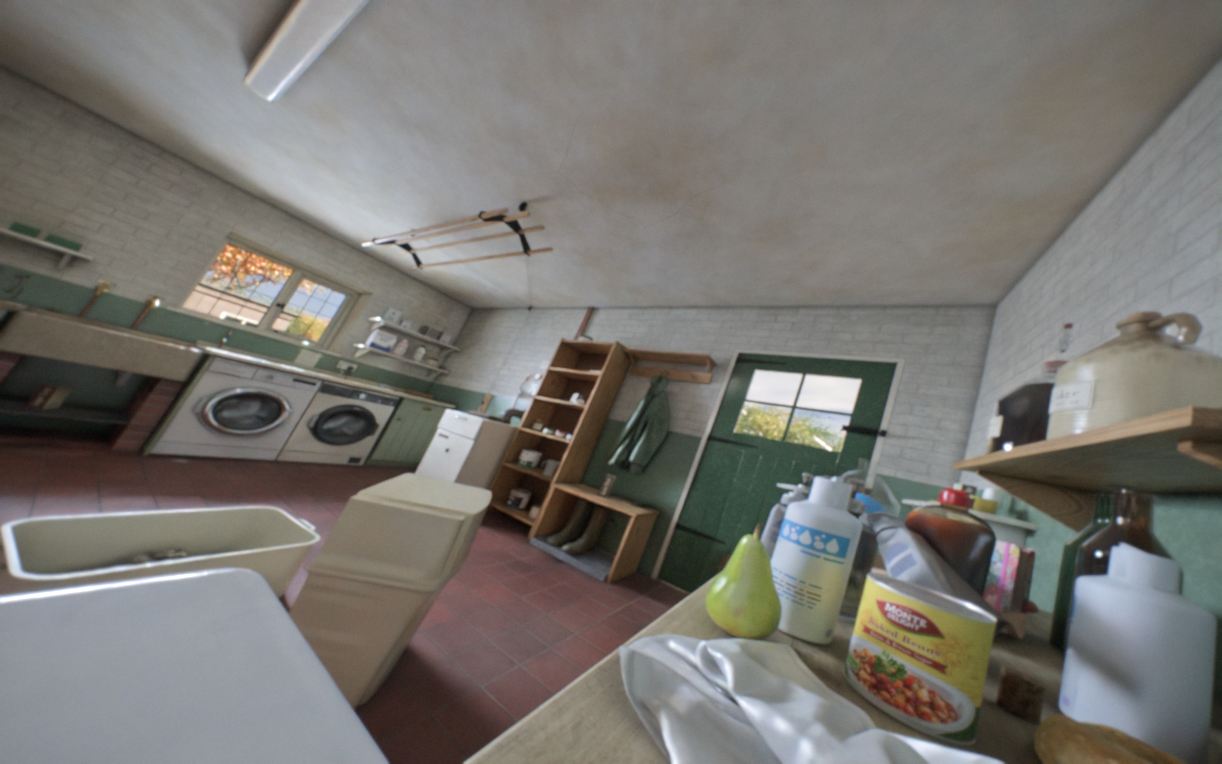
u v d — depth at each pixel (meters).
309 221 2.880
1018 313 1.517
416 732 0.813
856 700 0.259
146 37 1.438
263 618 0.122
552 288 3.049
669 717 0.186
